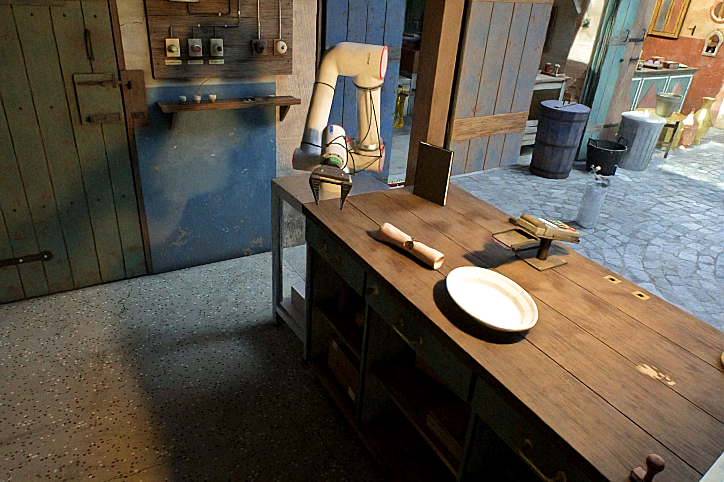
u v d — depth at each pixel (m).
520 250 1.591
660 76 5.972
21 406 2.105
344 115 3.201
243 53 2.701
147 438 2.007
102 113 2.501
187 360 2.402
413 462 1.848
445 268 1.583
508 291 1.450
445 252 1.673
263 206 3.176
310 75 2.968
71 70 2.377
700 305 3.132
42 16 2.242
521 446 1.159
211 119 2.787
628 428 1.065
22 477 1.831
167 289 2.891
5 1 2.155
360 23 2.996
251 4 2.618
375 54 1.832
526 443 1.132
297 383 2.319
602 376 1.199
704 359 1.282
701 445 1.040
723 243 3.923
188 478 1.868
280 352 2.493
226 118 2.826
